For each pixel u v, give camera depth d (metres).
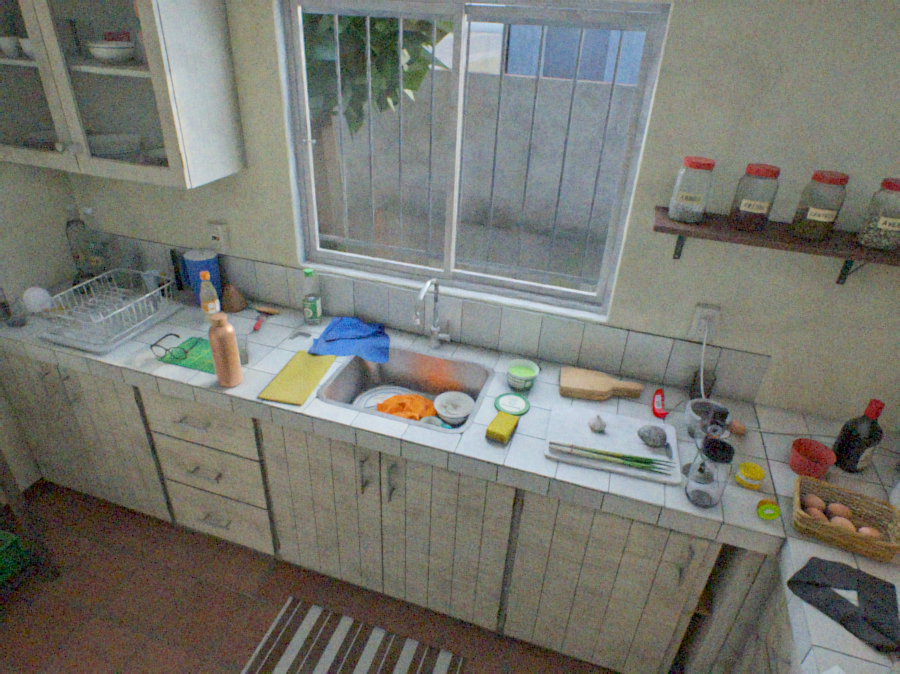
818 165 1.525
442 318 2.120
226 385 1.826
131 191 2.323
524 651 2.028
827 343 1.735
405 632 2.070
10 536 2.041
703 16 1.452
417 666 1.960
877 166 1.484
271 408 1.772
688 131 1.585
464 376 2.046
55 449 2.361
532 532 1.708
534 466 1.579
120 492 2.357
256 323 2.151
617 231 1.827
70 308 2.244
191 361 1.952
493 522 1.741
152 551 2.322
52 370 2.102
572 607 1.809
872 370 1.730
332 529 2.015
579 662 2.002
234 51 1.898
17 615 2.058
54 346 2.000
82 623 2.043
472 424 1.727
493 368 2.005
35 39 1.741
